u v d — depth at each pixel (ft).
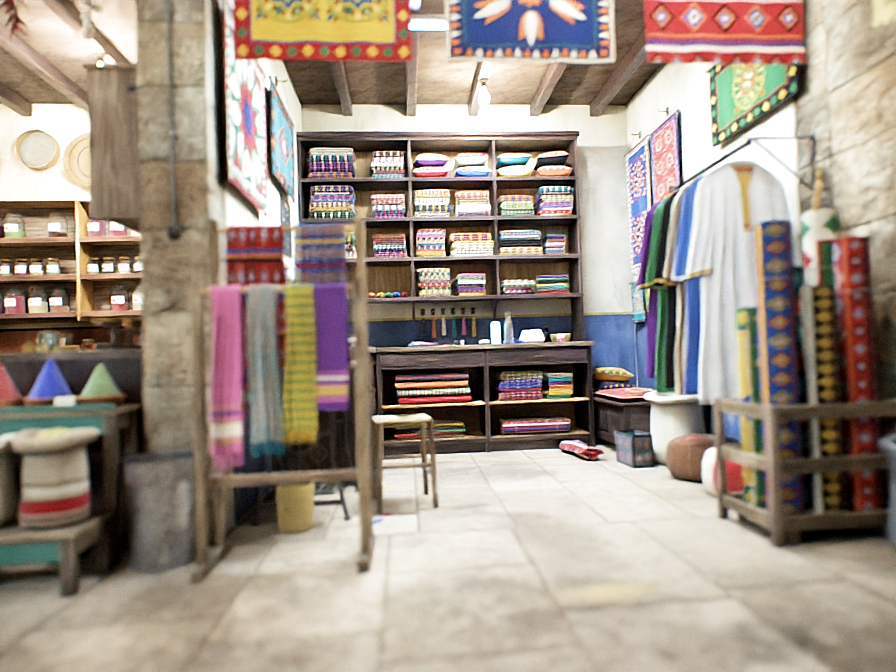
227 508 8.900
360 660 5.055
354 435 11.896
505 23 8.774
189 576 6.908
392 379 16.730
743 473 8.553
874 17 8.357
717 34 9.073
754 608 5.796
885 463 7.656
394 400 16.717
